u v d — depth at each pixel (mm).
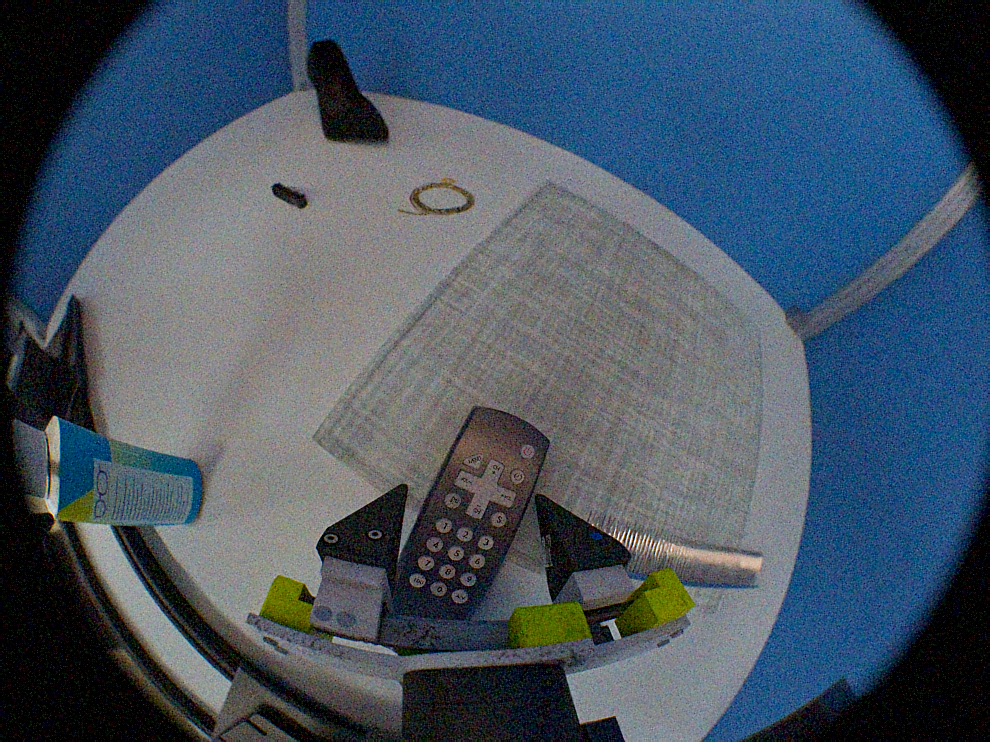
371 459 143
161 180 186
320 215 208
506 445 143
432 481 146
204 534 87
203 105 186
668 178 307
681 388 210
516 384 181
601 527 150
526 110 319
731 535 161
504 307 204
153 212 161
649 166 308
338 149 258
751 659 97
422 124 313
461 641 59
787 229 247
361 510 101
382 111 323
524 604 124
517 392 179
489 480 132
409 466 146
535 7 176
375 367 165
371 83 344
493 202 255
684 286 268
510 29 215
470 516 124
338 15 206
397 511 107
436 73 304
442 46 259
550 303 214
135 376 102
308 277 181
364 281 190
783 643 85
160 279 140
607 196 311
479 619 115
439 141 295
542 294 216
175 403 113
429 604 99
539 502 138
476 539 119
